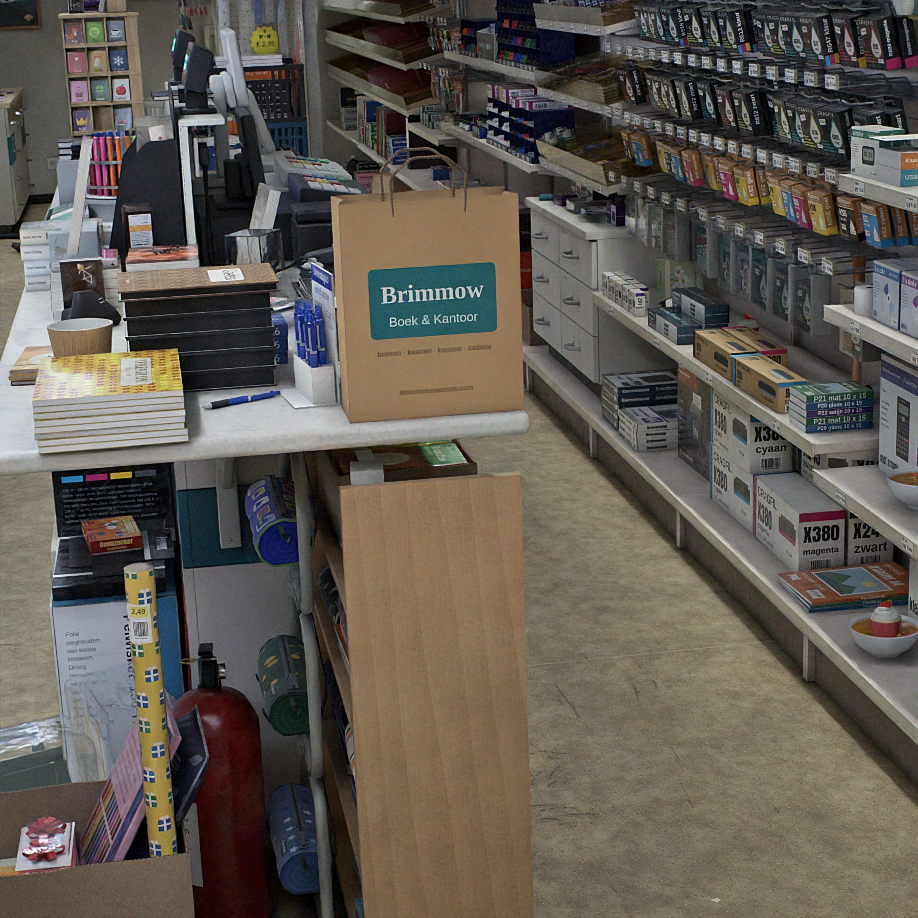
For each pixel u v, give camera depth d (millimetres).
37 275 3881
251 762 3170
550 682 4374
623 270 6195
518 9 7299
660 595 4936
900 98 4022
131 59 6057
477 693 2817
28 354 3106
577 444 6492
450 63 10558
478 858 2889
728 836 3580
